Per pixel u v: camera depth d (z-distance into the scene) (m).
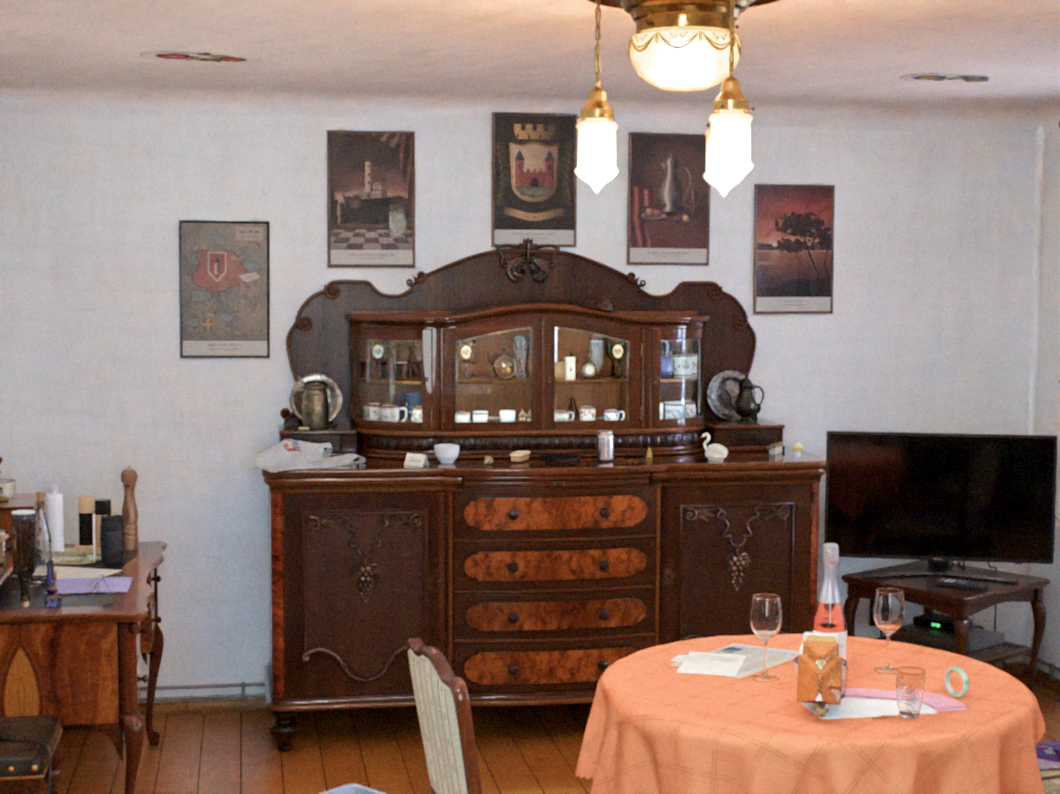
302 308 6.247
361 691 5.810
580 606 5.867
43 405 6.143
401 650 5.809
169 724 6.153
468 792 3.392
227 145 6.192
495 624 5.828
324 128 6.252
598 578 5.877
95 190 6.117
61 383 6.149
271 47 4.926
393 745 5.898
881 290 6.712
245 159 6.208
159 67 5.417
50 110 6.064
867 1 4.044
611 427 6.151
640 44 3.739
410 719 6.245
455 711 3.364
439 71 5.498
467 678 5.841
